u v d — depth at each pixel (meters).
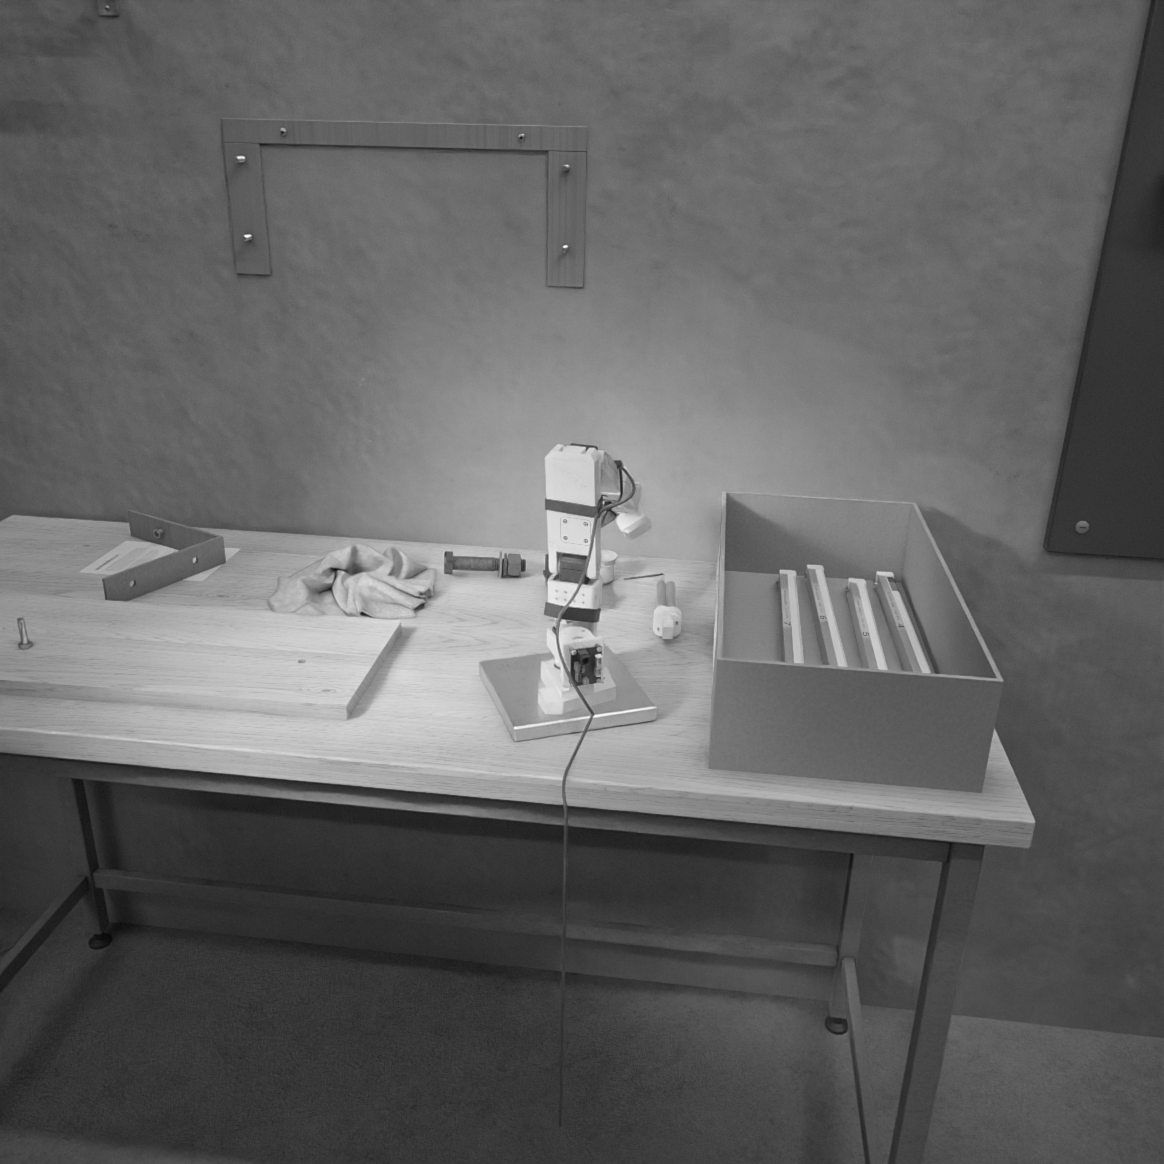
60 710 1.133
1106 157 1.316
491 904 1.873
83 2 1.401
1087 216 1.343
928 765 1.023
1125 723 1.592
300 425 1.584
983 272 1.383
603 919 1.854
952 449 1.474
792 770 1.044
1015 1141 1.604
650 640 1.320
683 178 1.387
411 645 1.293
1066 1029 1.809
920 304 1.408
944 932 1.080
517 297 1.472
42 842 1.953
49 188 1.499
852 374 1.453
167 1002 1.822
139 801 1.888
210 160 1.456
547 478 1.101
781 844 1.075
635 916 1.843
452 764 1.053
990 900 1.738
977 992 1.810
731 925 1.824
